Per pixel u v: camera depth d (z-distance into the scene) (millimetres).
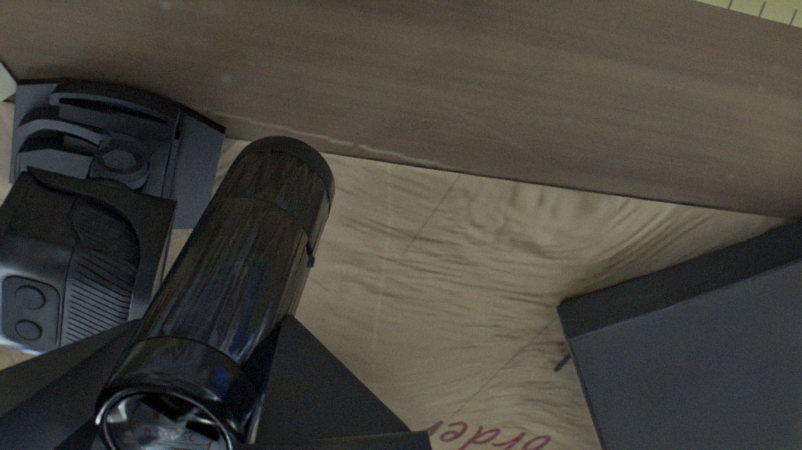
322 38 220
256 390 127
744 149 244
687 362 257
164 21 215
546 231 252
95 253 172
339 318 263
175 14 215
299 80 225
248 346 130
